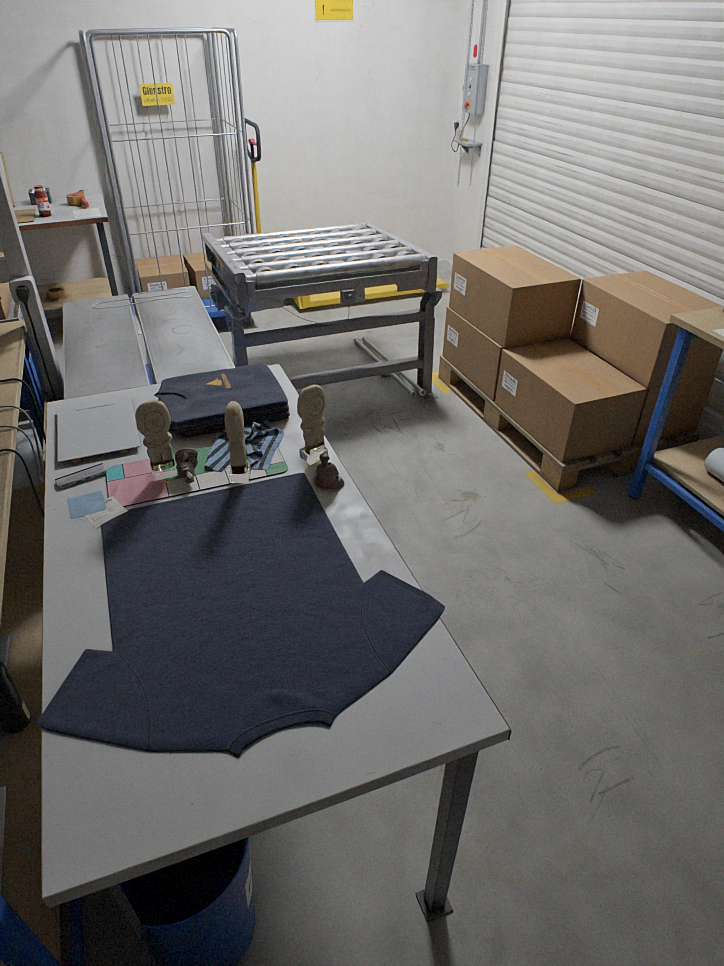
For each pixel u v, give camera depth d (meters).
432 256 3.106
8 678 1.560
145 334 2.428
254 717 1.066
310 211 4.756
